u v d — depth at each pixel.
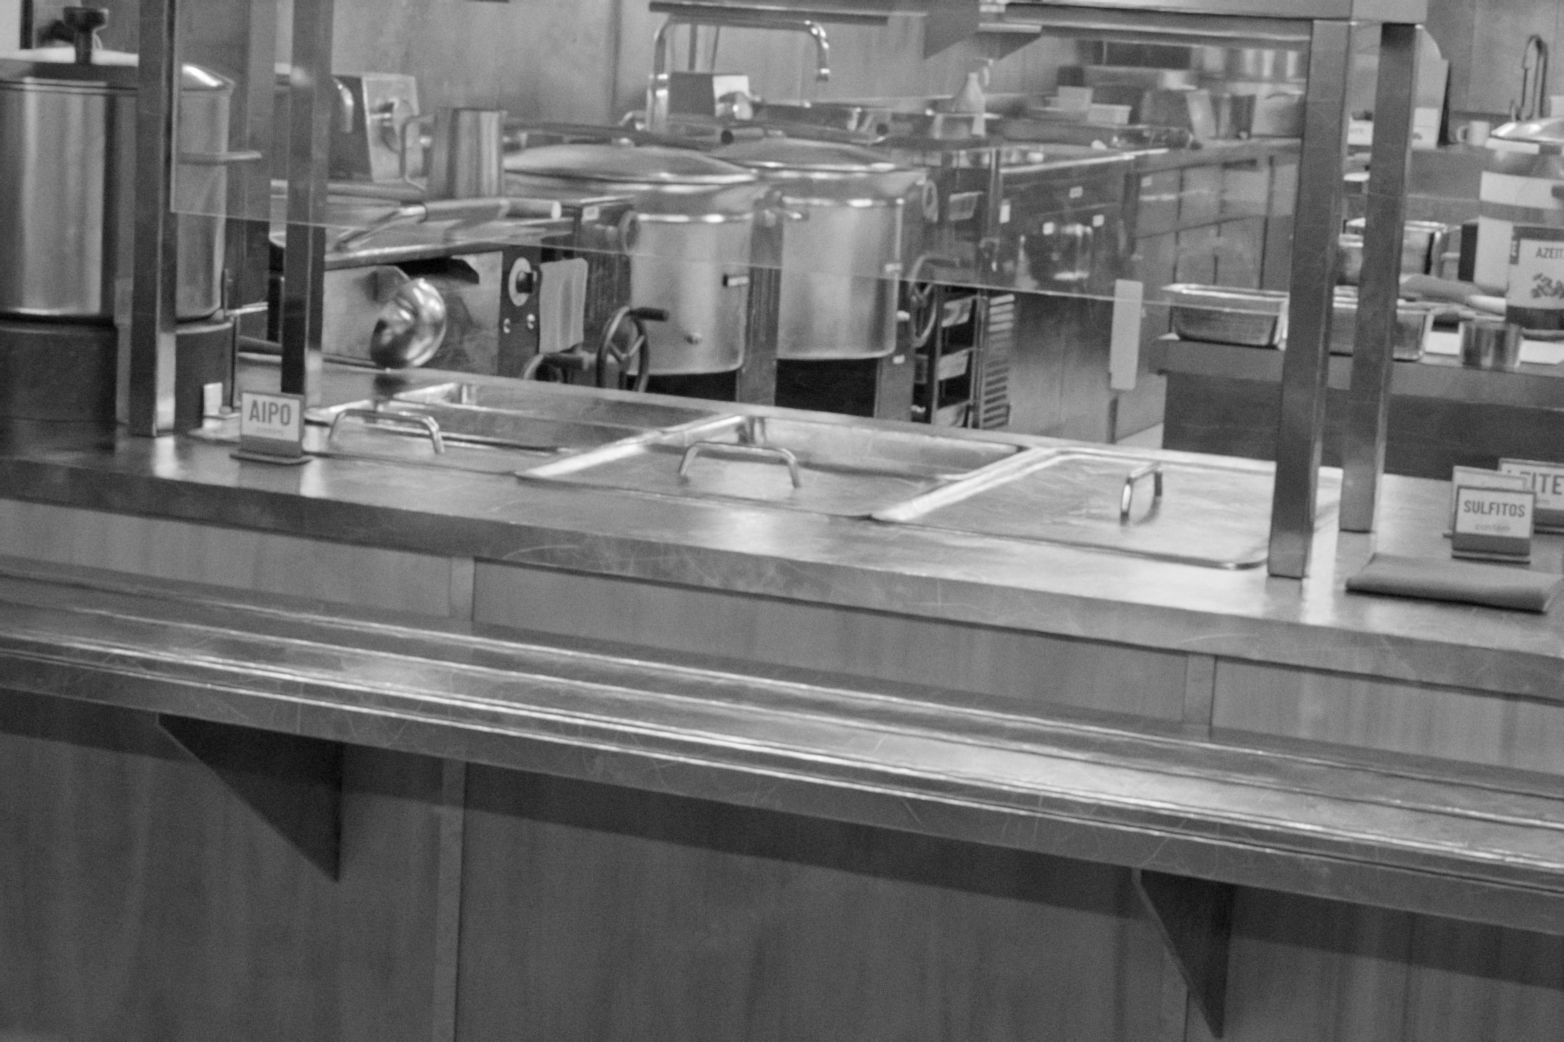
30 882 2.718
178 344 2.930
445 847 2.558
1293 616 2.285
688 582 2.440
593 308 5.789
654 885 2.494
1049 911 2.373
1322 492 2.899
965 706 2.303
